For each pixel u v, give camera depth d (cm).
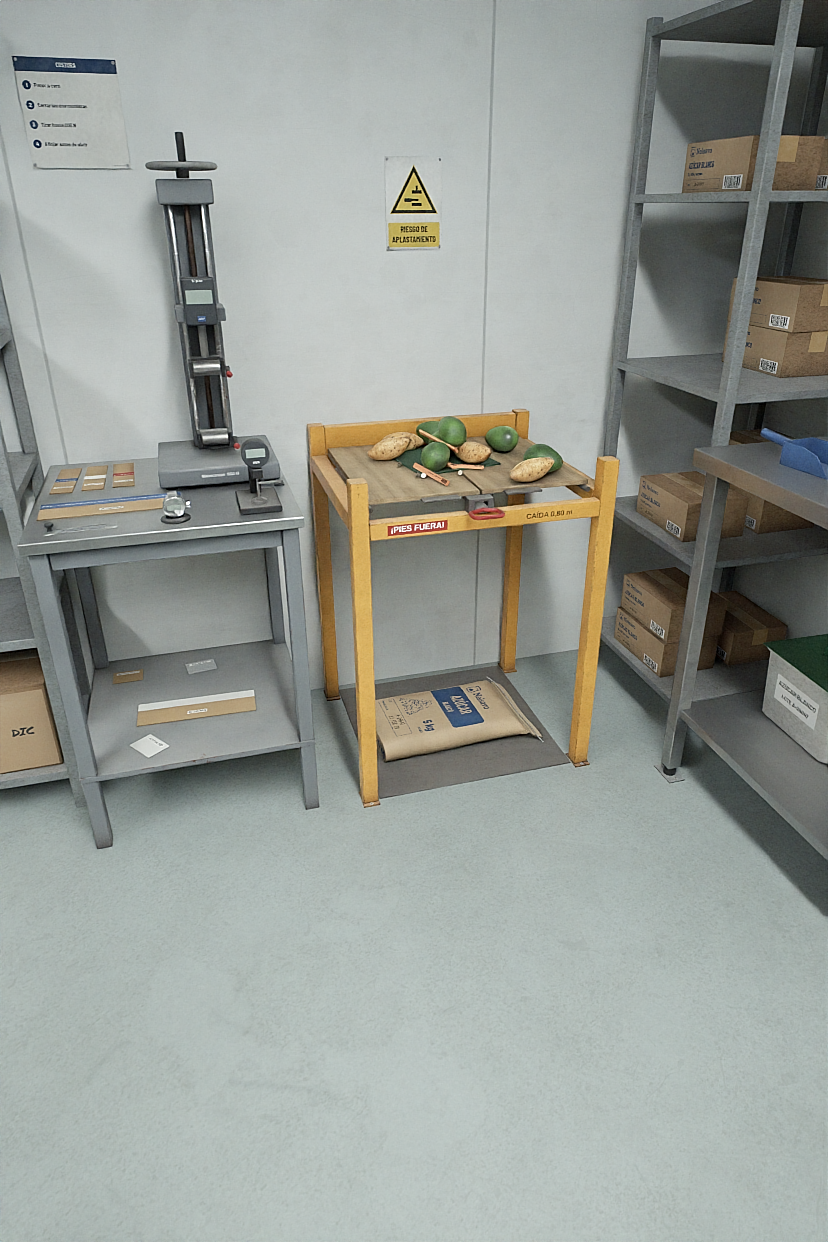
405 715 234.7
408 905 180.6
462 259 217.1
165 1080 144.5
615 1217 124.6
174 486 188.9
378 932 173.9
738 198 174.1
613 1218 124.5
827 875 188.1
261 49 184.8
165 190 175.8
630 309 224.7
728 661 242.2
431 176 205.7
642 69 201.3
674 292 237.9
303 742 199.7
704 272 237.8
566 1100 141.0
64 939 172.5
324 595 240.6
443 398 232.2
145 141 186.2
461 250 216.0
